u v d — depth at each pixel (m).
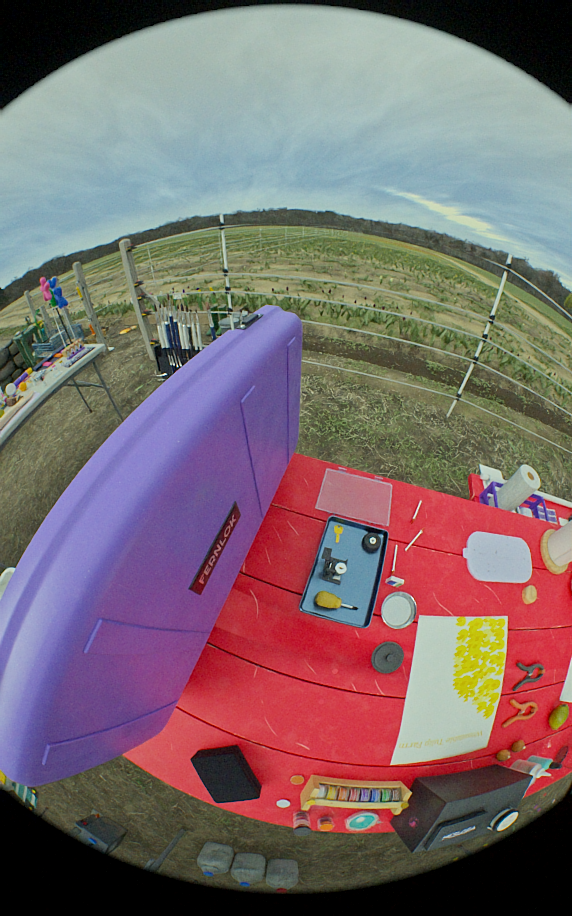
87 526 0.126
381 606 0.444
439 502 0.607
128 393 2.212
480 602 0.413
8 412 0.865
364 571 0.496
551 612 0.334
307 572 0.502
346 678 0.346
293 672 0.359
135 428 0.174
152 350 2.549
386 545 0.510
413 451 1.700
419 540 0.539
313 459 0.709
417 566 0.496
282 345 0.322
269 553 0.531
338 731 0.265
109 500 0.140
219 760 0.190
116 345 3.135
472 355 2.563
